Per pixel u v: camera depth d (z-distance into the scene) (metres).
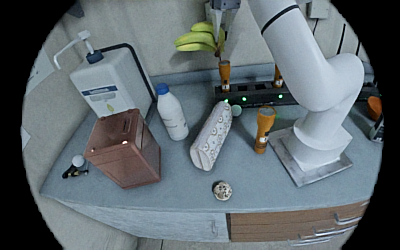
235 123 0.574
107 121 0.390
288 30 0.211
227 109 0.486
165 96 0.445
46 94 0.558
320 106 0.232
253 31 0.629
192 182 0.445
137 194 0.444
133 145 0.331
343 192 0.353
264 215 0.436
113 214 0.555
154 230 0.749
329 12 0.526
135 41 0.681
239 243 1.034
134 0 0.557
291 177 0.405
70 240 0.587
